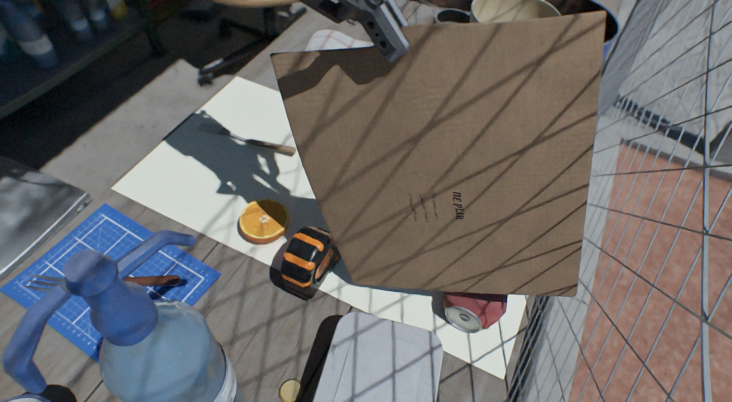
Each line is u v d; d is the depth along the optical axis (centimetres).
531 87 34.4
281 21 244.7
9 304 60.0
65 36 195.0
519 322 60.8
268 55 96.8
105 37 195.6
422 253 52.3
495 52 33.1
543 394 121.0
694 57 239.1
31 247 84.2
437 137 39.3
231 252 66.2
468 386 55.6
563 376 124.2
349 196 48.3
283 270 56.7
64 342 57.1
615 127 190.2
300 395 53.8
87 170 174.3
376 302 61.8
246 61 221.2
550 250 47.0
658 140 197.1
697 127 203.7
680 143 196.5
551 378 123.8
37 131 186.7
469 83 35.1
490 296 61.5
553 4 173.9
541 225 44.6
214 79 211.6
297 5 255.6
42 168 174.2
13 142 182.2
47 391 53.4
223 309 60.7
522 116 36.2
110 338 32.1
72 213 90.6
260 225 65.2
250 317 60.1
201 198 71.8
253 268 64.7
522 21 31.4
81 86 205.6
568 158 38.3
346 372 49.3
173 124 191.8
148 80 209.6
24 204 90.0
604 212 161.4
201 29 237.3
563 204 42.1
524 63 33.2
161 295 61.3
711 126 204.4
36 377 28.5
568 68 32.9
